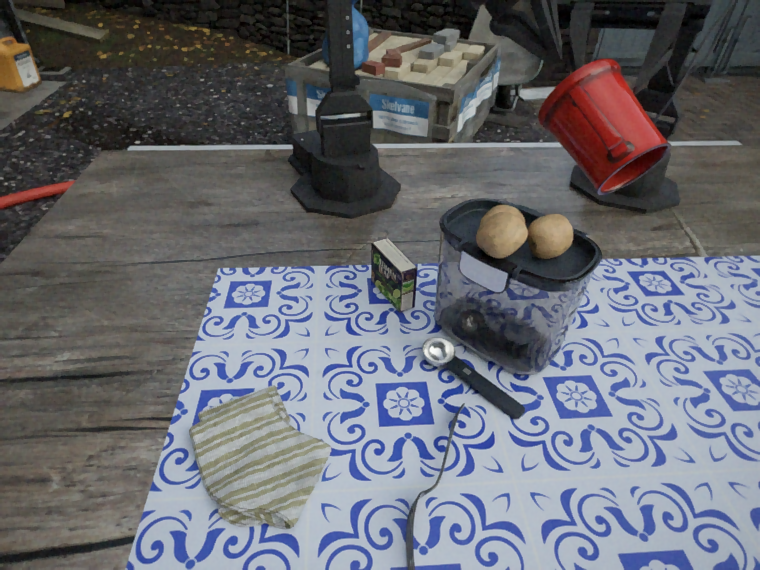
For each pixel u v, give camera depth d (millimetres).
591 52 4342
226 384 585
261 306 696
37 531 450
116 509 467
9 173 2965
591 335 662
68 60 4725
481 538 451
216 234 840
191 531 451
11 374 593
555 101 503
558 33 477
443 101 2568
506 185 1001
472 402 571
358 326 667
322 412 557
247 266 770
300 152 1022
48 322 664
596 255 522
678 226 888
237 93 4195
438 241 835
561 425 549
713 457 521
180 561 431
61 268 758
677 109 874
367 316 683
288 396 573
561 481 496
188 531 451
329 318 679
